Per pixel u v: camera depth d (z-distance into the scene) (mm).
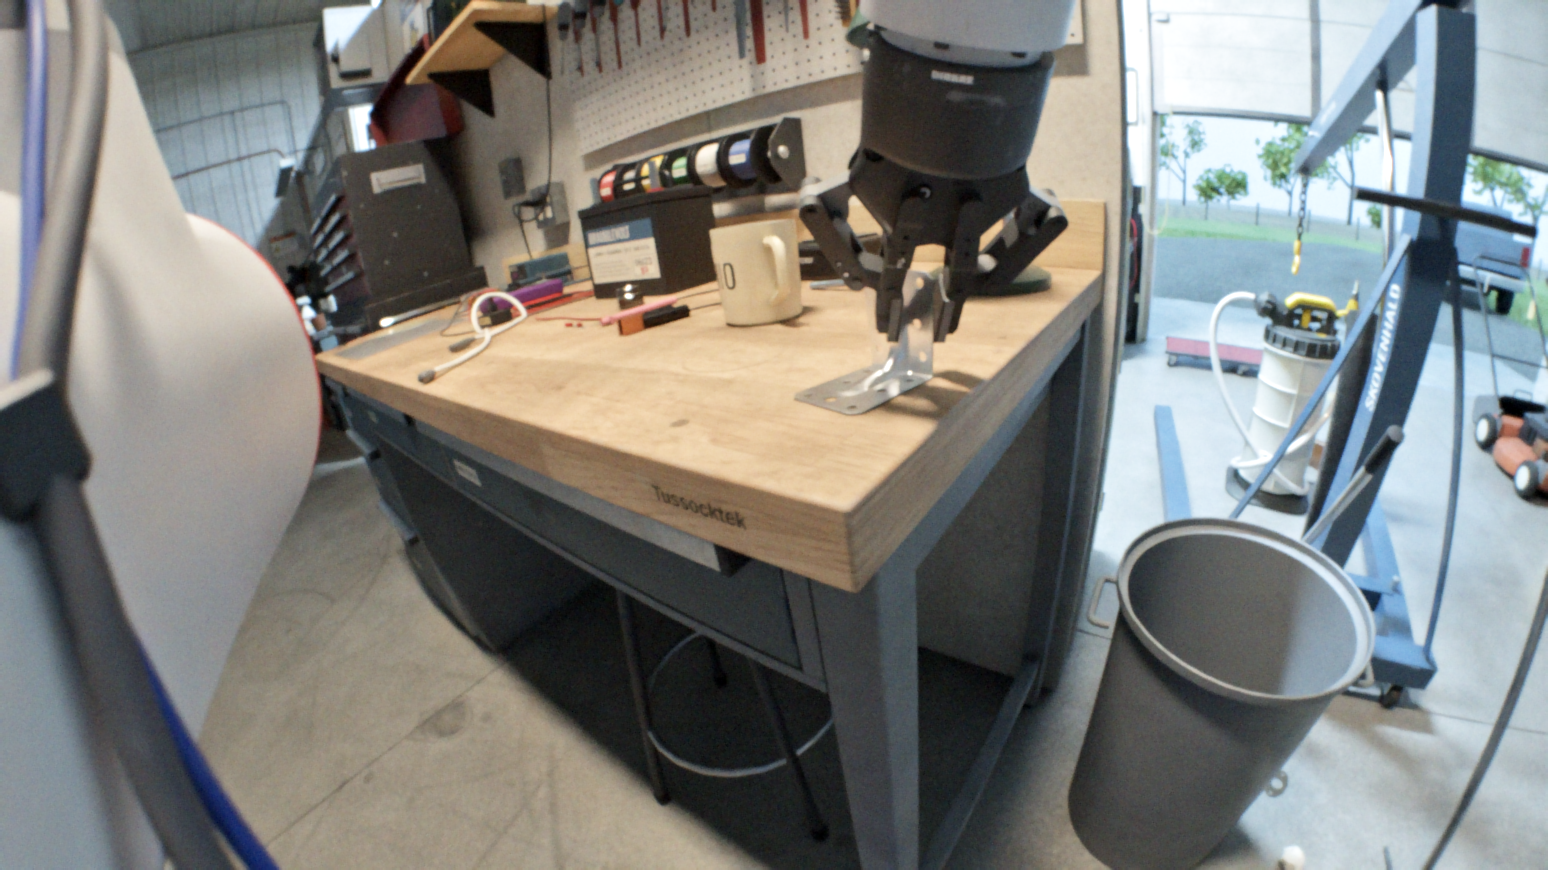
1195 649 840
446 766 989
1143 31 2519
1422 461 1771
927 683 1202
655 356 446
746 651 377
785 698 1194
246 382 72
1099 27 563
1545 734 626
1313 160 1192
